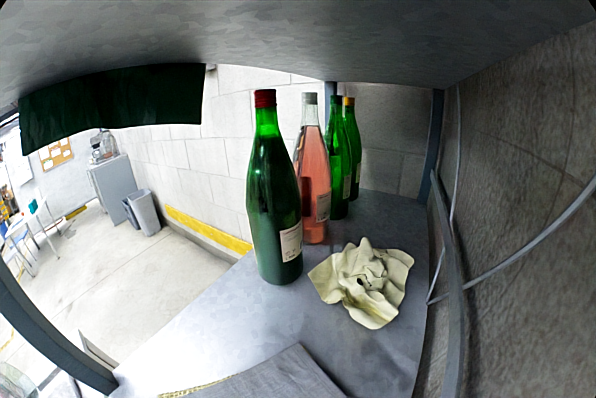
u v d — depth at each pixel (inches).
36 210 42.12
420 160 23.95
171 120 8.83
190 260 65.19
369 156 27.60
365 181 29.57
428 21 3.51
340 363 8.29
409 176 25.70
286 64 12.26
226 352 8.85
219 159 44.25
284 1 3.55
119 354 28.70
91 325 32.53
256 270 14.87
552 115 2.13
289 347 8.81
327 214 16.49
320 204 15.50
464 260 8.79
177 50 5.82
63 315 29.93
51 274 42.79
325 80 21.75
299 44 7.68
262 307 11.85
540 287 2.30
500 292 4.33
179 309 46.39
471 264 7.71
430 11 2.90
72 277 46.36
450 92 15.98
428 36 4.61
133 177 90.95
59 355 2.49
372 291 10.98
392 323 10.08
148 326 39.24
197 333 9.72
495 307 4.28
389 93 22.24
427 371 7.16
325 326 10.49
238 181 43.99
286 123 31.94
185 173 55.26
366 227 19.42
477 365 3.56
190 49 6.17
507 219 5.13
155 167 67.04
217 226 57.60
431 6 2.64
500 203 5.91
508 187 5.31
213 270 61.43
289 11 4.20
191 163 51.28
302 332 10.21
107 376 4.74
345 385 7.12
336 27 5.44
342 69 14.06
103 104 5.37
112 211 81.83
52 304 30.75
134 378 5.91
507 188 5.39
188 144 48.51
